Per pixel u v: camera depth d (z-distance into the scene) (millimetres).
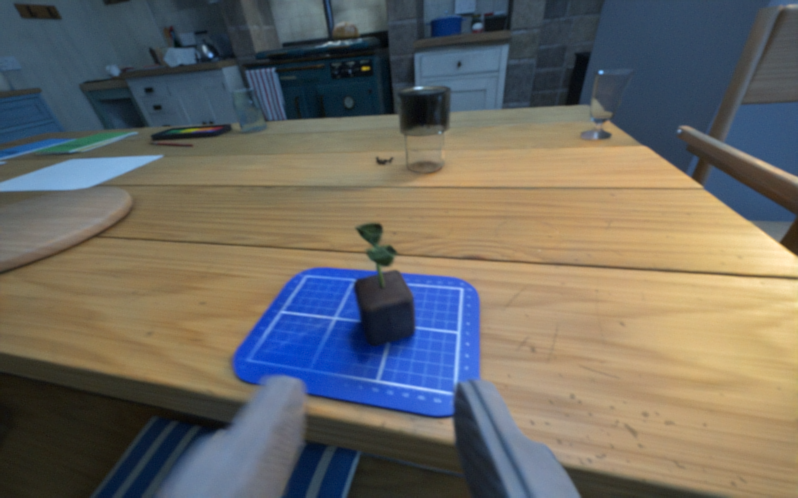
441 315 246
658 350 206
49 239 387
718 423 167
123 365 237
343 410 192
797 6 472
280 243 366
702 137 545
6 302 319
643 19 998
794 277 249
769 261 265
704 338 210
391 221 385
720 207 342
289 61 2166
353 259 325
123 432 509
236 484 56
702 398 178
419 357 216
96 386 254
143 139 968
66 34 2738
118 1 2800
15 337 274
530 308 246
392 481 418
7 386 607
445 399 189
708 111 802
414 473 423
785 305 226
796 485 143
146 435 469
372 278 227
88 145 918
